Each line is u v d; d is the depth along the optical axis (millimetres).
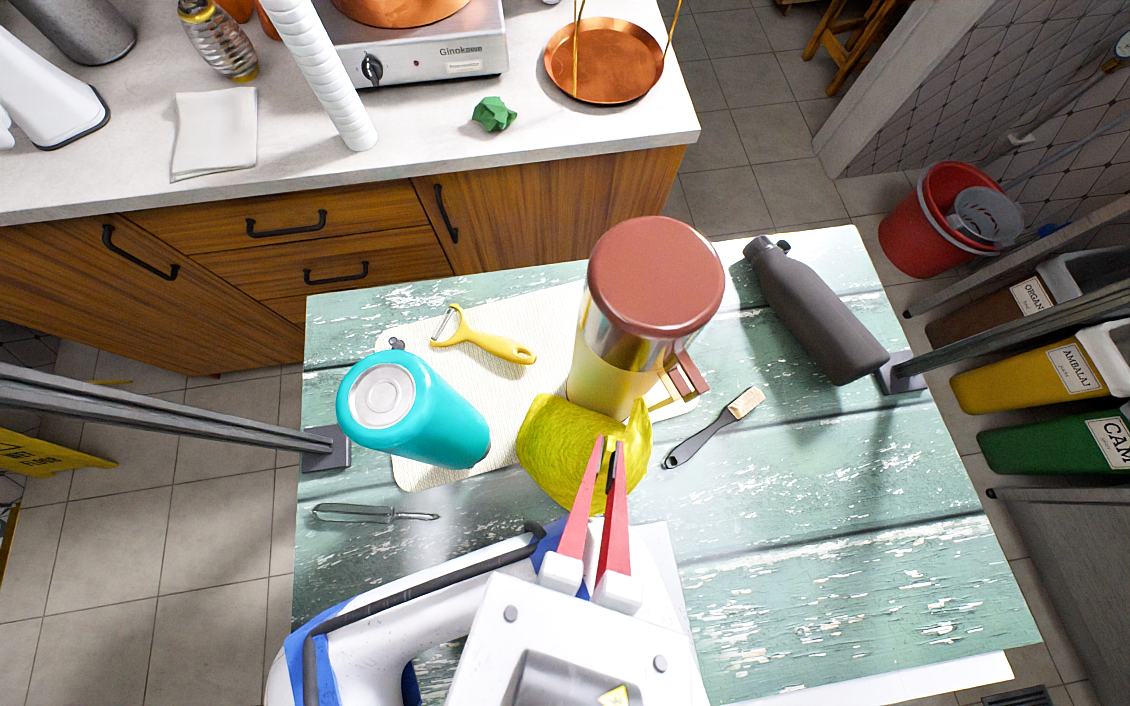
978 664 482
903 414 573
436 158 650
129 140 656
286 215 736
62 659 1184
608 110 686
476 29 628
